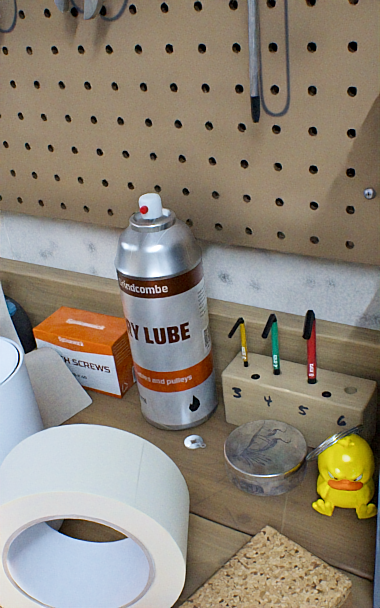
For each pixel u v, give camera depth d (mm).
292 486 463
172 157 490
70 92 508
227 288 559
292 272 518
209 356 517
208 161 476
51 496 327
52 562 394
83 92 502
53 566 393
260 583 369
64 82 506
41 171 565
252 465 462
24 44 508
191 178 490
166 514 345
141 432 533
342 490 437
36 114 536
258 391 497
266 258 524
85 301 620
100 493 327
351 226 444
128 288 472
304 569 373
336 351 501
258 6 403
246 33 415
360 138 411
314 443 494
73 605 378
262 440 482
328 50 395
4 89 541
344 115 409
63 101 516
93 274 635
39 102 529
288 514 446
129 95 482
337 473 423
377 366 489
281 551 386
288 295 531
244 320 533
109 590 384
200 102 456
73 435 360
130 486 339
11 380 388
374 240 441
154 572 361
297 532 432
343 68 396
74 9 475
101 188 540
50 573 388
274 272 527
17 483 340
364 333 496
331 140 421
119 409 562
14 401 393
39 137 547
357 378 486
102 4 436
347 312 510
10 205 607
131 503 330
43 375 564
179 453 508
